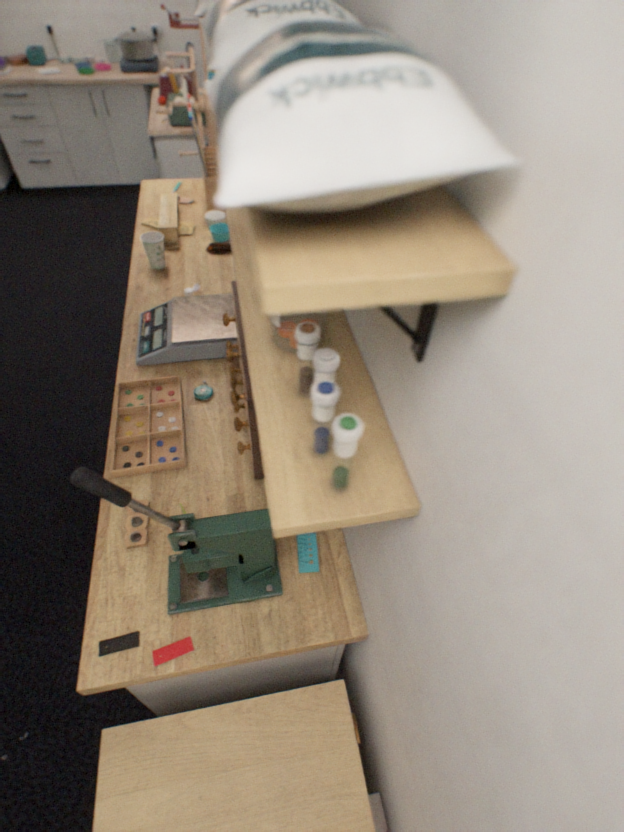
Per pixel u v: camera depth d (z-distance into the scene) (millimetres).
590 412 259
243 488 1072
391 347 570
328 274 289
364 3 526
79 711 1528
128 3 3618
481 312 358
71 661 1625
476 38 324
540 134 273
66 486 2097
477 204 347
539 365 298
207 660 829
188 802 811
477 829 481
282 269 290
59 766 1431
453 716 510
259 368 670
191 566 833
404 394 545
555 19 251
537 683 342
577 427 270
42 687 1569
